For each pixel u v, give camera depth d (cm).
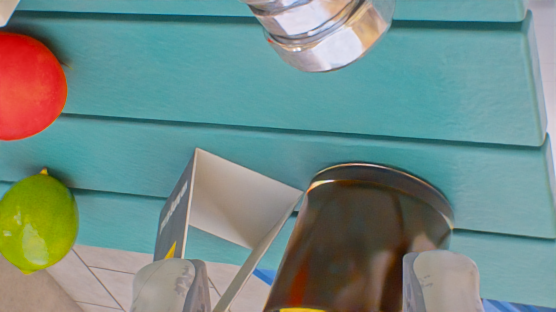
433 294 17.3
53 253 60.5
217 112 50.6
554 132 60.3
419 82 43.6
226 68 46.9
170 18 45.5
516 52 40.0
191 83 48.9
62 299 307.6
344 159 51.0
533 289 57.5
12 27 49.2
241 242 63.2
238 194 57.6
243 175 55.4
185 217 52.8
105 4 45.3
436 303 17.1
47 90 47.7
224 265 255.3
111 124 55.0
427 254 18.3
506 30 39.4
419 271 18.0
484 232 54.1
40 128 48.9
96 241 70.3
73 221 61.1
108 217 66.1
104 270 283.3
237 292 51.5
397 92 44.7
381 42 41.9
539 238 53.0
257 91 47.8
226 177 56.2
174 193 58.5
